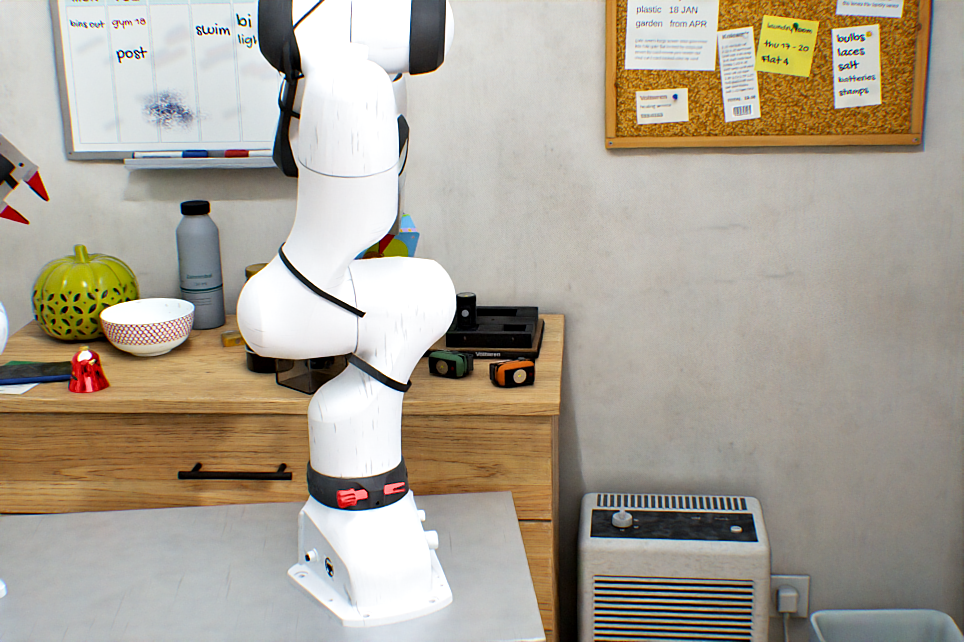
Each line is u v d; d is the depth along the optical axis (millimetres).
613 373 2386
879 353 2335
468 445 1955
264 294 1499
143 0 2255
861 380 2352
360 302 1518
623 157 2276
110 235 2390
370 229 1463
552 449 1968
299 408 1947
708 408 2390
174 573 1652
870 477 2401
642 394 2392
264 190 2344
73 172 2363
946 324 2311
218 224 2368
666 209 2295
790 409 2377
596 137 2270
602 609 2249
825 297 2315
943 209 2256
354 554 1536
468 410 1926
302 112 1426
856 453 2390
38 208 2387
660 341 2362
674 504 2350
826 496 2418
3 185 2006
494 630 1499
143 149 2328
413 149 2301
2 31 2303
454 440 1954
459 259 2350
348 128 1398
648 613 2238
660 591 2227
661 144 2248
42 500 2037
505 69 2250
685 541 2212
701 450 2413
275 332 1501
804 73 2200
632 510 2330
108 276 2223
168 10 2256
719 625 2232
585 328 2366
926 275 2290
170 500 2020
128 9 2262
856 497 2414
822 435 2386
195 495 2014
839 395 2363
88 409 1975
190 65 2280
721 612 2225
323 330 1510
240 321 1522
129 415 1986
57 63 2298
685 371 2374
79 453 2010
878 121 2214
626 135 2255
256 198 2349
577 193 2300
